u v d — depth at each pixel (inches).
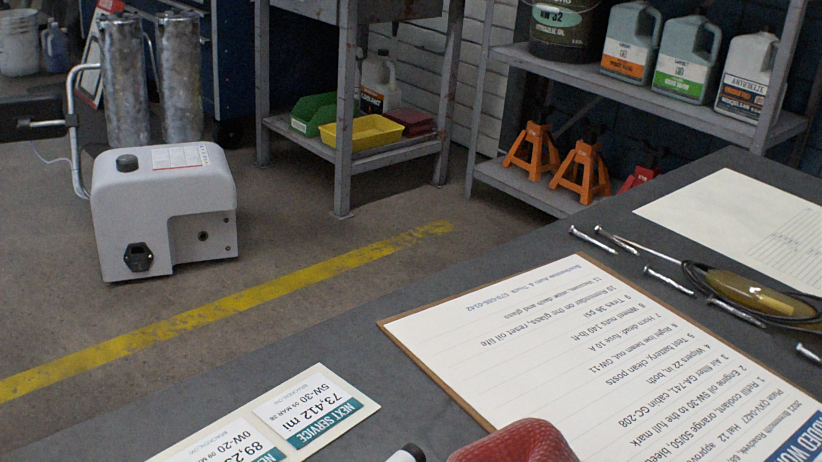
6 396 62.00
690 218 28.34
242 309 78.86
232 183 79.89
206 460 14.77
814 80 81.80
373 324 20.04
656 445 16.24
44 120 88.88
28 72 153.68
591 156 98.72
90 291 79.03
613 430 16.63
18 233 89.22
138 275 80.54
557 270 23.32
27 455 14.29
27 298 76.42
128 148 81.80
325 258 90.54
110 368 67.55
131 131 88.50
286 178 111.72
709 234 27.15
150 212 77.41
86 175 107.04
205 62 110.40
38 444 14.63
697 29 79.01
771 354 20.18
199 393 16.79
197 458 14.79
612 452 15.96
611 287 22.62
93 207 74.52
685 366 19.11
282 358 18.32
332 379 17.66
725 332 21.07
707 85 80.96
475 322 20.26
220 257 86.23
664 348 19.81
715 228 27.70
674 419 17.11
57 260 84.24
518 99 115.16
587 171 98.35
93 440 14.99
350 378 17.86
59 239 88.83
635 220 27.72
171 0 112.99
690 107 81.19
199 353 71.19
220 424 15.85
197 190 78.41
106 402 63.22
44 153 113.65
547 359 18.97
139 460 14.65
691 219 28.27
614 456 15.84
